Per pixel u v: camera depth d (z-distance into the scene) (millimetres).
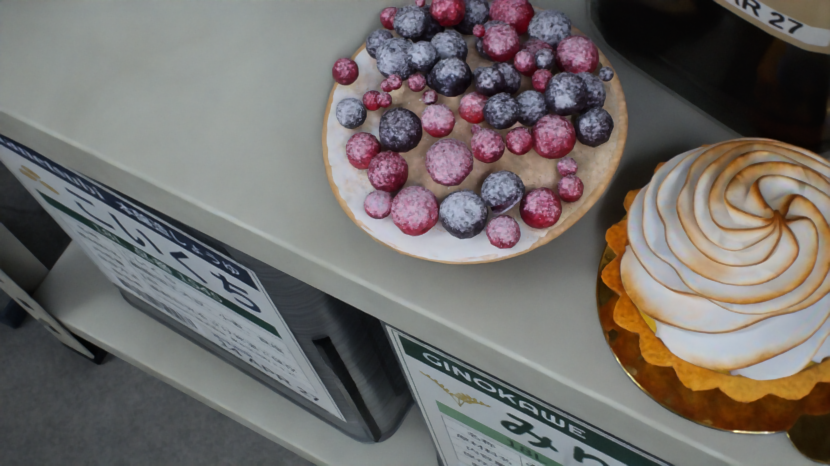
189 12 468
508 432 607
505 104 375
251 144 439
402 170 388
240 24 462
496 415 590
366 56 420
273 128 441
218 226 442
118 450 942
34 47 471
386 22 412
